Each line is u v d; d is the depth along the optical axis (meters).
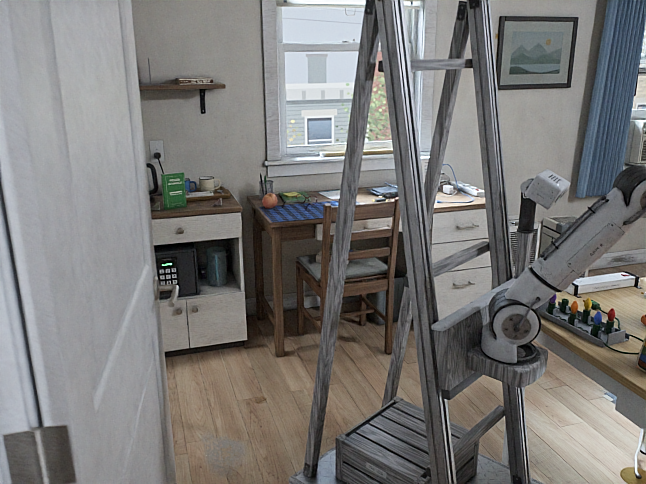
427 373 1.567
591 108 3.907
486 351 1.548
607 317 1.879
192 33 3.135
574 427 2.570
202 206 3.018
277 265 3.021
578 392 2.833
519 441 1.913
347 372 3.022
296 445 2.464
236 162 3.398
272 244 2.991
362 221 3.065
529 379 1.501
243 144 3.381
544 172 1.697
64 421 0.775
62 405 0.768
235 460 2.376
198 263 3.468
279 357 3.175
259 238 3.465
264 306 3.416
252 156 3.416
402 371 3.029
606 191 4.130
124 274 1.198
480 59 1.720
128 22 1.390
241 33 3.209
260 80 3.309
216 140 3.329
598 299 2.015
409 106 1.448
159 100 3.179
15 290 0.722
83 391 0.840
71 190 0.852
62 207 0.785
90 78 0.992
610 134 4.000
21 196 0.685
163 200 2.946
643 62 4.121
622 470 2.301
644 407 1.505
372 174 3.674
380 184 3.710
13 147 0.668
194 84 3.033
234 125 3.336
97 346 0.945
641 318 1.822
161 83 3.158
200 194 3.140
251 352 3.229
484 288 3.420
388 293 3.089
